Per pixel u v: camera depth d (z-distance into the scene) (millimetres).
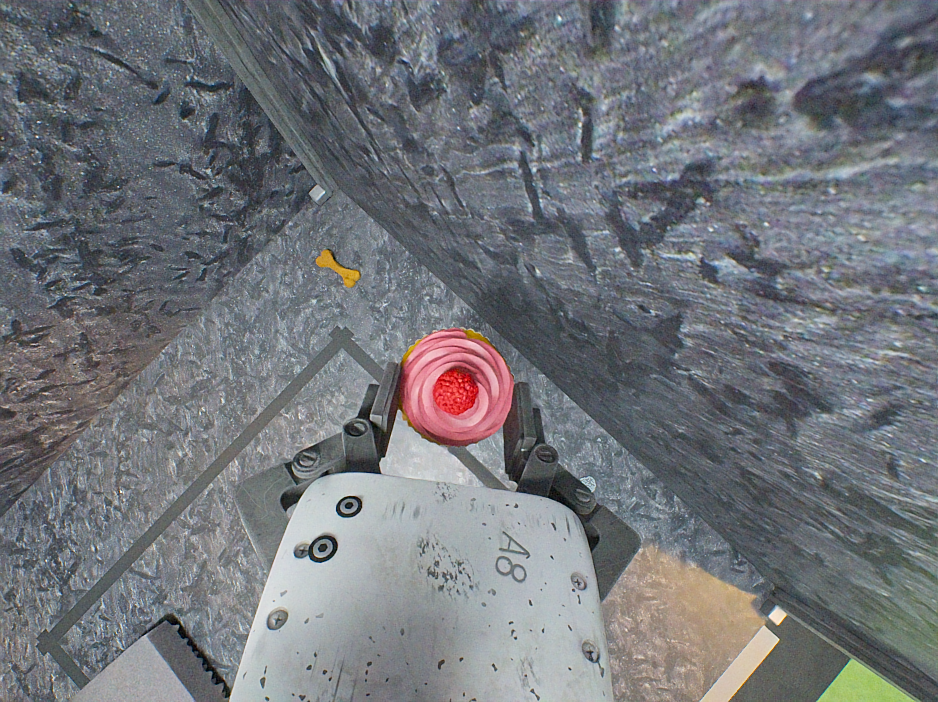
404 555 114
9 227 326
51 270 377
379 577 108
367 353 568
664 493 540
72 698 483
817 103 80
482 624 102
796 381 156
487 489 140
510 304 390
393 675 90
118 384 555
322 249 585
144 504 554
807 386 153
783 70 80
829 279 109
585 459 547
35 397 463
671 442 354
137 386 571
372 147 319
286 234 588
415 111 214
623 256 177
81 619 541
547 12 109
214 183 448
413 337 569
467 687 91
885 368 119
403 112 226
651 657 520
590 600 115
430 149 239
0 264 340
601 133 129
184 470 558
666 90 101
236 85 388
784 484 242
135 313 491
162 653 488
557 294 275
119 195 377
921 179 77
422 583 108
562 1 103
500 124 167
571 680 97
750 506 330
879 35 66
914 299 96
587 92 121
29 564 550
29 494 559
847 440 161
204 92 370
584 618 110
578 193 165
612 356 291
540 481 155
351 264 581
